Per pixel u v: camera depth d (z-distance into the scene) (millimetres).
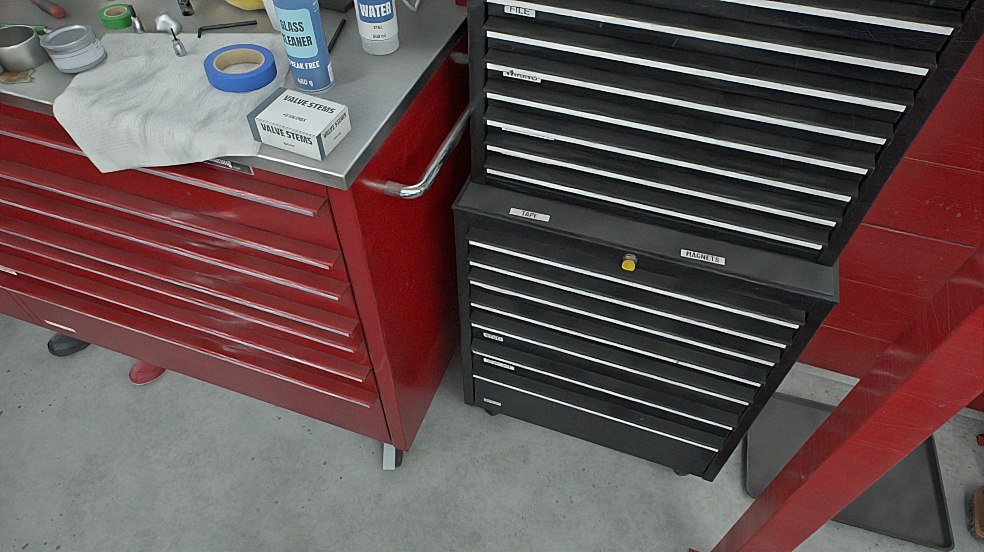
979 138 1346
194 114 989
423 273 1386
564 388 1543
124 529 1684
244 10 1218
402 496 1746
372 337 1252
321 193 981
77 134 1015
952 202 1470
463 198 1196
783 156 935
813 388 1984
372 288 1126
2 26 1145
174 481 1771
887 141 868
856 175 952
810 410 1928
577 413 1610
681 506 1735
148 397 1944
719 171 990
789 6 784
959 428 1899
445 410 1922
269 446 1841
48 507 1722
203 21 1188
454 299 1698
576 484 1773
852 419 919
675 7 860
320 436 1862
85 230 1341
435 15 1212
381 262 1139
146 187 1137
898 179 1473
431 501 1738
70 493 1747
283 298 1275
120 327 1687
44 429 1872
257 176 1004
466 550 1654
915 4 772
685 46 895
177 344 1558
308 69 997
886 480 1786
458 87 1292
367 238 1053
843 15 771
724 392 1298
